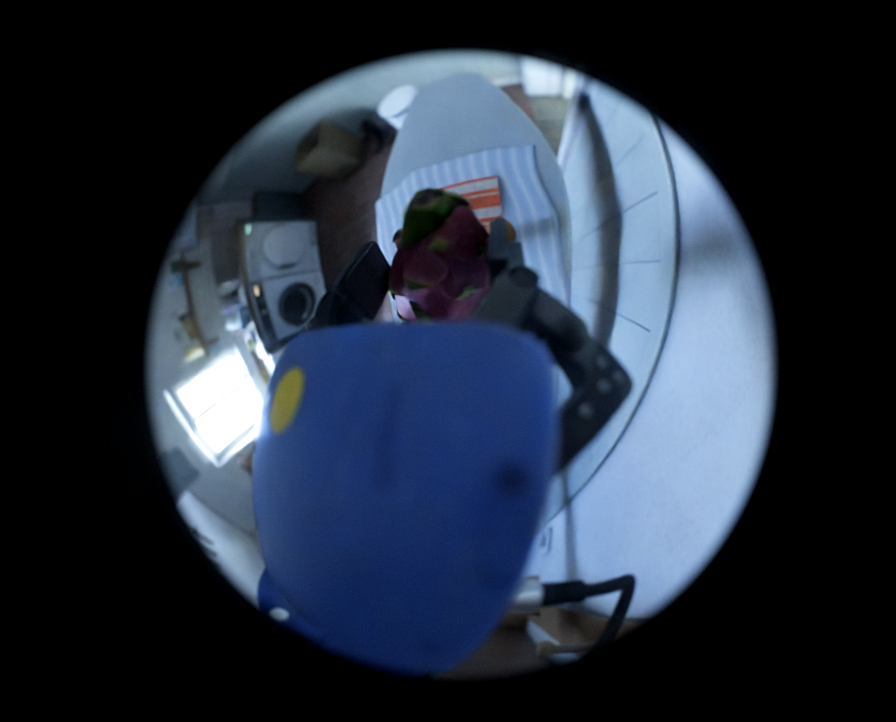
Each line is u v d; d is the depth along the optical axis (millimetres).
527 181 184
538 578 285
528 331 57
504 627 155
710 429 55
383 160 782
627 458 179
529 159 160
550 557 295
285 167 533
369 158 777
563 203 186
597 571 115
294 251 1086
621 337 239
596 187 209
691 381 88
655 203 84
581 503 277
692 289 78
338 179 884
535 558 395
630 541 97
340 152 567
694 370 85
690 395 88
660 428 126
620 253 206
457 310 106
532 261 252
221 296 672
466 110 121
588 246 347
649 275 143
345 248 1281
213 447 675
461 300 96
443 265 76
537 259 247
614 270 240
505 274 51
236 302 851
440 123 147
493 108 110
